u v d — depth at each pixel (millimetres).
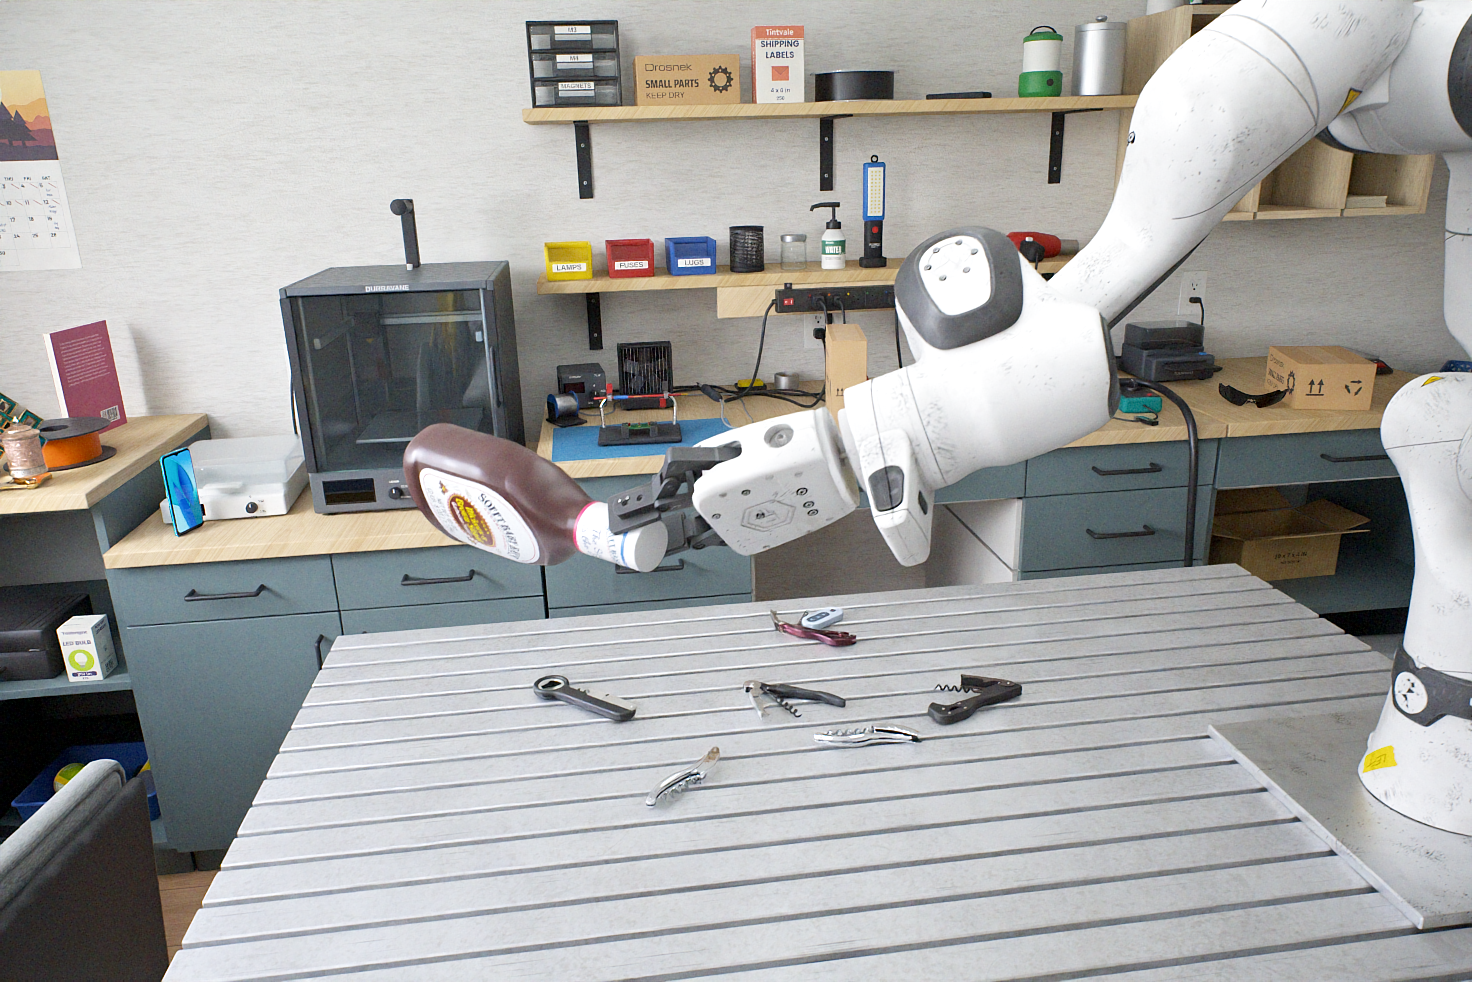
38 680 2080
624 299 2553
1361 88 722
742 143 2477
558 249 2425
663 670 1281
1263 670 1241
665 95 2212
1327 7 695
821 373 2675
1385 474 2268
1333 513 2602
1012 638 1339
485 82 2364
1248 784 1022
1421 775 938
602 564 2097
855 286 2363
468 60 2346
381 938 851
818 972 803
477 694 1236
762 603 1464
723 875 914
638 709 1192
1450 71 700
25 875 911
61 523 2535
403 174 2401
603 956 825
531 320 2539
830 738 1102
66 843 965
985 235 717
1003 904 869
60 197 2322
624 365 2398
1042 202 2613
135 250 2377
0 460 2135
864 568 2860
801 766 1073
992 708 1181
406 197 2417
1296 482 2268
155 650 2031
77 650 2051
